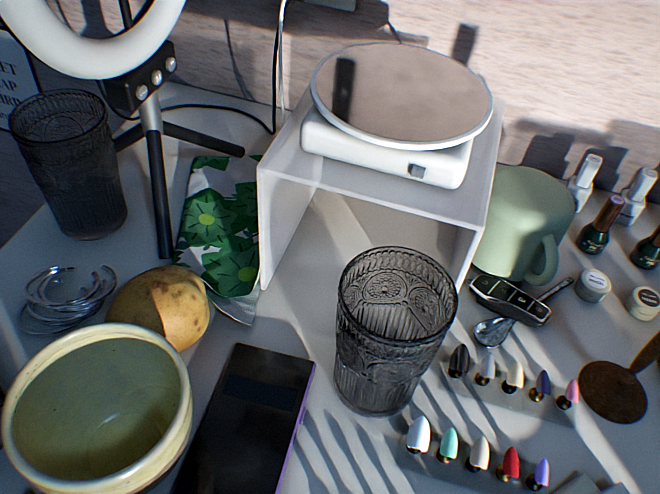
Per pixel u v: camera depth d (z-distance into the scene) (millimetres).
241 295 498
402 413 439
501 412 445
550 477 412
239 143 653
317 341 478
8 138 935
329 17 602
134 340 380
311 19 610
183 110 689
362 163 396
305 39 630
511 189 496
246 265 526
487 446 400
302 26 619
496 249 505
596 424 443
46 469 350
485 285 513
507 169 519
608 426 443
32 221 547
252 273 517
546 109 599
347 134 386
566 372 474
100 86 552
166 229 514
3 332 460
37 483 300
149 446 399
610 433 439
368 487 398
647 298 514
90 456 391
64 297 489
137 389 411
